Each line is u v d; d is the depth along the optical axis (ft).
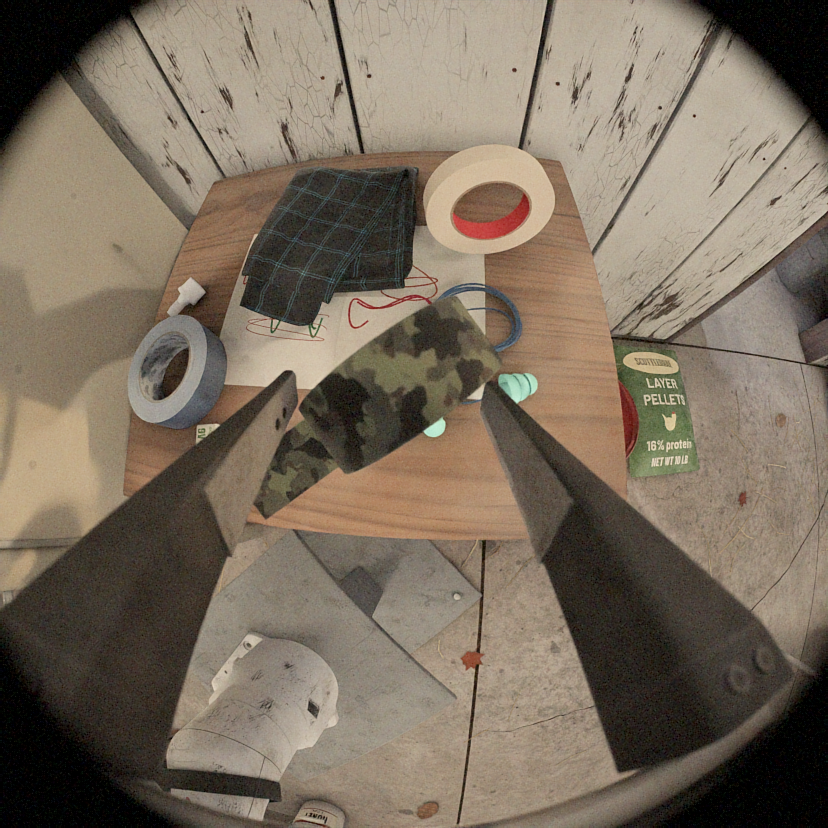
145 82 0.695
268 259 1.075
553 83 0.892
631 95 0.839
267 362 1.045
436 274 1.096
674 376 2.758
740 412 2.862
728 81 0.557
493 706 2.301
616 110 0.937
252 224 1.222
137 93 0.729
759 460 2.694
